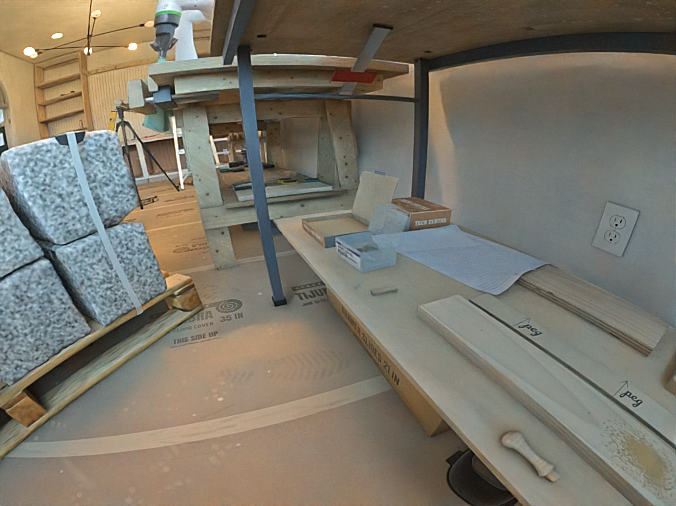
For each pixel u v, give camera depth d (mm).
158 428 471
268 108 1049
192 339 741
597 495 120
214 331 775
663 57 200
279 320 821
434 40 471
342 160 1189
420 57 619
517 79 504
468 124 699
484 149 686
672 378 194
